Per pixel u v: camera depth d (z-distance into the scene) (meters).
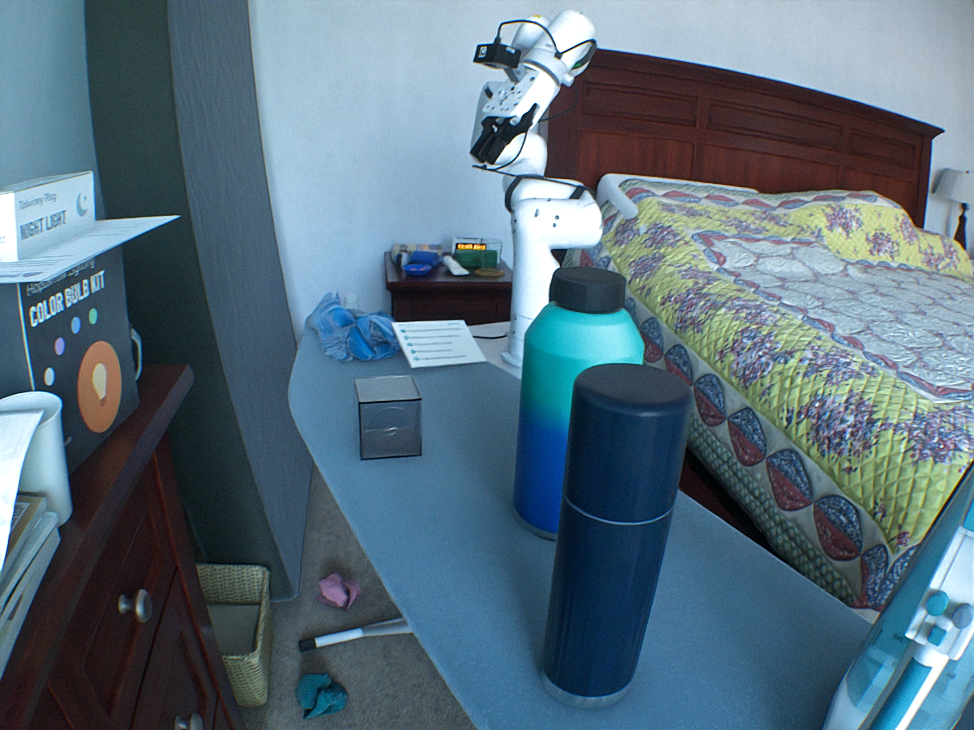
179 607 0.707
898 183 2.808
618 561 0.386
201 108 1.277
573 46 0.995
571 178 2.496
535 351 0.603
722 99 2.494
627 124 2.462
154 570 0.645
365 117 2.414
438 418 0.906
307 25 2.235
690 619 0.537
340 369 1.054
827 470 0.986
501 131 1.003
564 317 0.595
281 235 2.503
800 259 1.962
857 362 1.133
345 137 2.425
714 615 0.541
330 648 1.432
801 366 1.158
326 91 2.346
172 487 0.726
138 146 1.083
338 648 1.435
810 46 2.635
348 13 2.252
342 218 2.532
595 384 0.378
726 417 1.326
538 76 0.988
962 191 2.736
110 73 1.016
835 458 0.973
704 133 2.531
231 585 1.411
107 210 1.109
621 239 2.131
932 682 0.279
